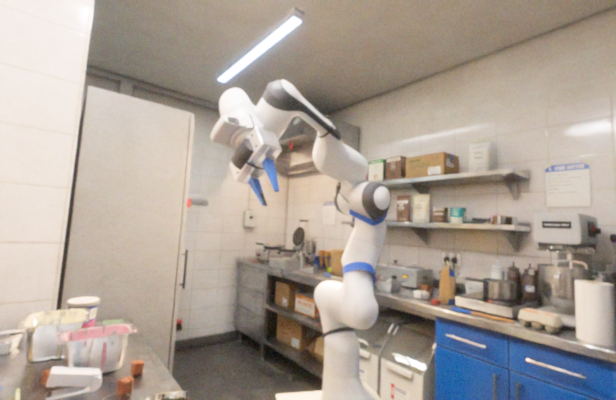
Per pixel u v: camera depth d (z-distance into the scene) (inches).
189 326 131.91
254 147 27.68
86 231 49.20
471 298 68.61
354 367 36.76
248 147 27.40
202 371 111.87
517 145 84.34
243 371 113.54
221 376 108.97
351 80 113.08
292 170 159.39
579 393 50.90
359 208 38.90
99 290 49.88
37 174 45.30
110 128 51.89
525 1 71.13
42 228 45.35
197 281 134.88
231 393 98.40
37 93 45.73
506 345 59.17
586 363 50.30
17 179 43.95
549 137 78.94
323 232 141.42
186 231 133.03
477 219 83.72
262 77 114.46
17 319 43.25
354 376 36.73
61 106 47.39
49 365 33.85
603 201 69.93
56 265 46.12
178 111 58.85
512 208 83.76
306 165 152.45
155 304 54.82
